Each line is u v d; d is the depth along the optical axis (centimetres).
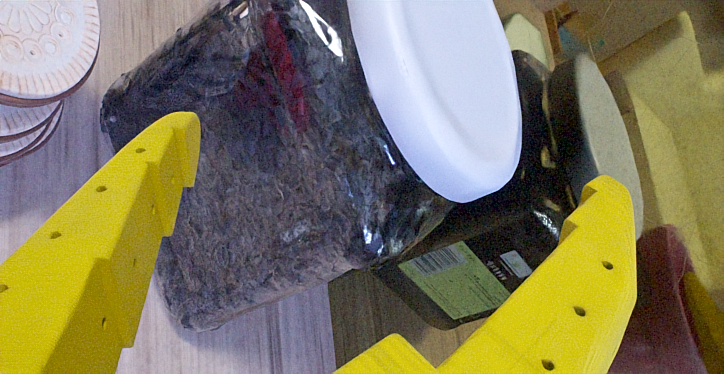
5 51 20.4
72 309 8.0
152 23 33.9
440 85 21.4
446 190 22.5
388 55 20.1
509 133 25.3
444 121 20.9
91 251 8.7
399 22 20.2
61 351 7.7
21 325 7.7
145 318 29.0
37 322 7.7
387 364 6.1
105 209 9.4
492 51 26.2
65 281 8.3
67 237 8.9
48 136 26.0
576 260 8.9
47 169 27.1
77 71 22.3
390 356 6.1
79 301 8.2
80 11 23.0
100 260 8.7
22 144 22.8
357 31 20.7
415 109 20.3
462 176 21.7
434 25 22.3
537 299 8.3
